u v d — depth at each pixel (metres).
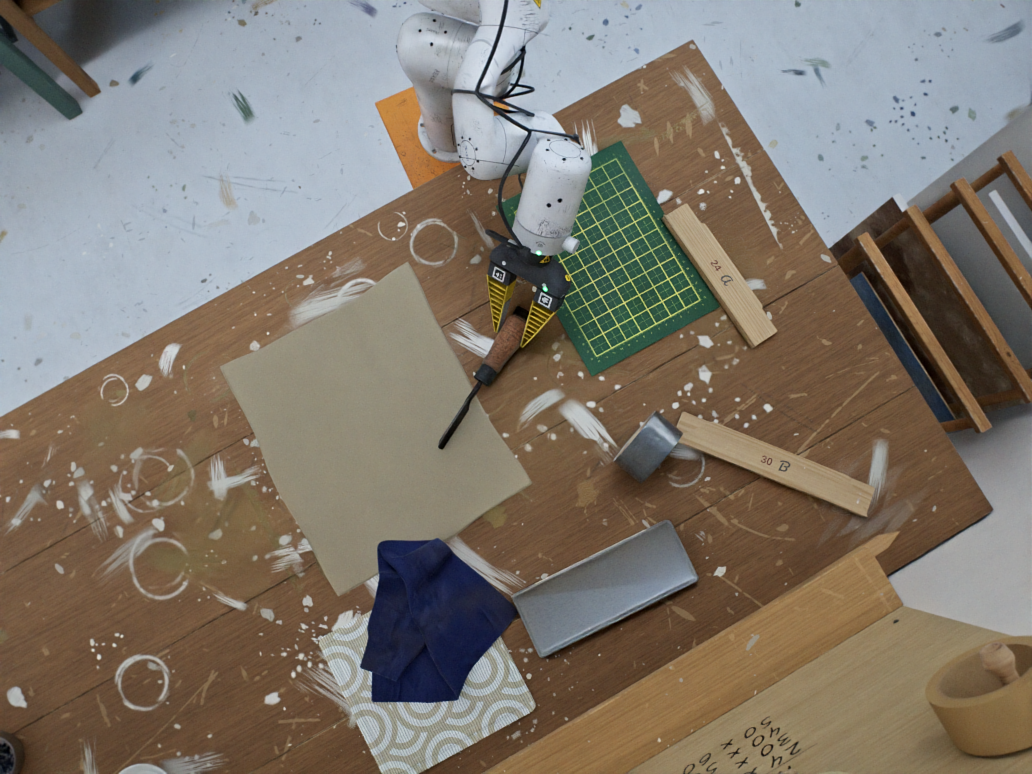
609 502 1.187
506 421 1.205
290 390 1.212
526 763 0.963
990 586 0.944
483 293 1.231
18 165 2.193
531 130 1.000
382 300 1.230
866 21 2.230
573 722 0.971
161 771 1.111
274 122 2.203
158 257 2.155
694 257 1.214
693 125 1.264
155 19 2.248
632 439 1.190
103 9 2.254
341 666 1.155
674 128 1.264
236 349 1.222
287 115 2.206
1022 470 1.309
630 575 1.170
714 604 1.167
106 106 2.214
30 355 2.122
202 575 1.178
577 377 1.212
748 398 1.206
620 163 1.254
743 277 1.231
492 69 0.947
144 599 1.174
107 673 1.160
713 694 0.971
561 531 1.182
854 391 1.206
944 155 2.176
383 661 1.152
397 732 1.142
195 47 2.235
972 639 0.795
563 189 0.985
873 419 1.200
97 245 2.161
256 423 1.205
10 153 2.198
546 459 1.197
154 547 1.184
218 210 2.171
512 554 1.178
